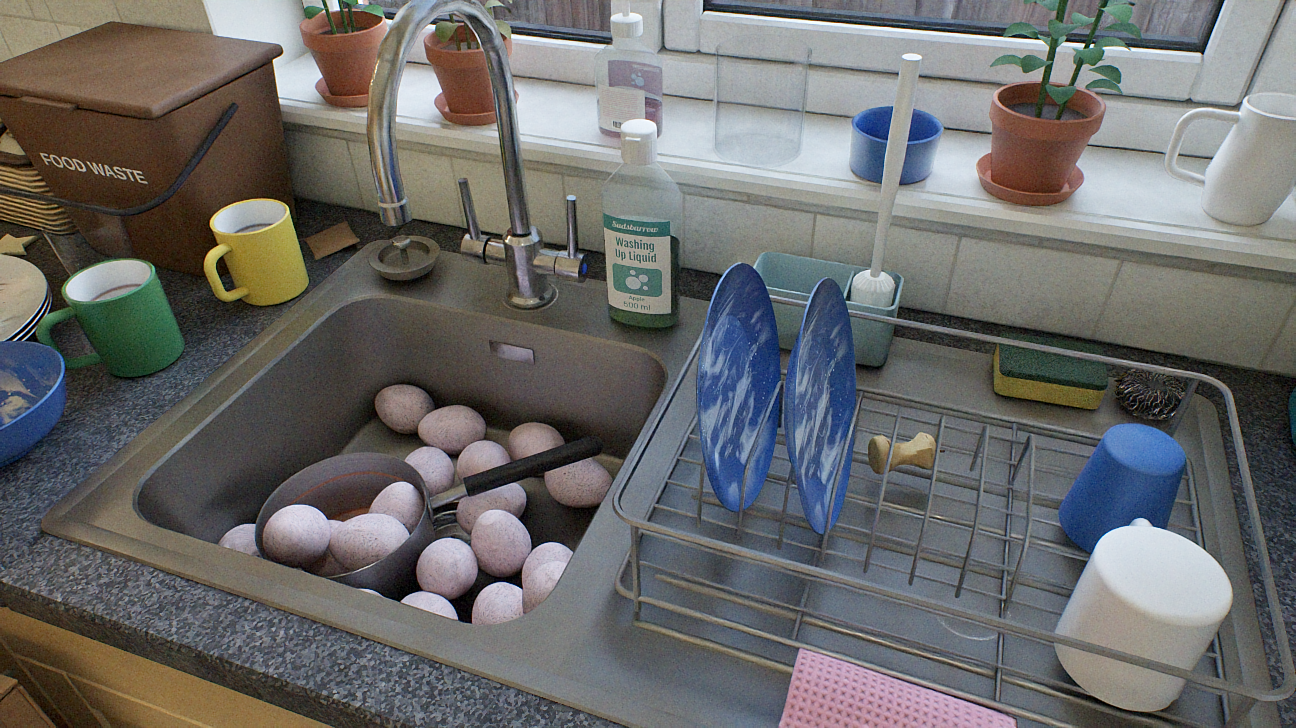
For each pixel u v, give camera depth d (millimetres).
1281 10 858
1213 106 921
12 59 999
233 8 1112
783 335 909
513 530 875
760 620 673
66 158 988
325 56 1051
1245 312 855
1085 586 583
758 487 747
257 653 656
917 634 662
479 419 1035
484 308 996
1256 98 804
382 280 1045
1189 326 882
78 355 944
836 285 709
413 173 1112
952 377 885
